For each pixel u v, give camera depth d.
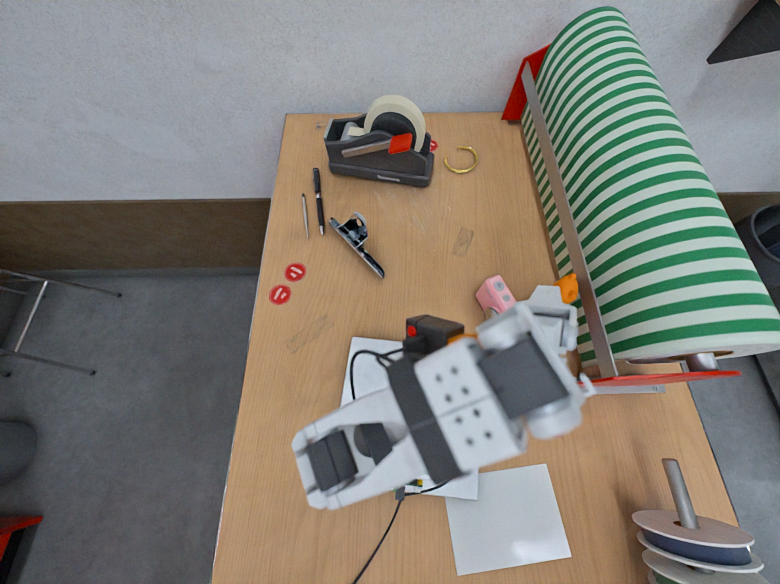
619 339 0.318
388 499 0.351
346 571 0.326
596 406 0.390
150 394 1.105
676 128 0.320
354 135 0.466
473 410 0.123
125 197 0.832
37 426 1.062
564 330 0.187
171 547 0.938
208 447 1.042
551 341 0.177
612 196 0.329
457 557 0.331
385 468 0.152
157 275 1.267
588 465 0.365
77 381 1.120
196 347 1.170
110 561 0.924
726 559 0.250
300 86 0.557
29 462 1.021
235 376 1.131
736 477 1.020
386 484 0.151
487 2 0.447
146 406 1.089
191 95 0.568
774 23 0.434
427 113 0.588
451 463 0.124
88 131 0.636
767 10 0.441
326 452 0.173
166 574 0.914
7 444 0.960
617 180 0.327
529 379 0.118
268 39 0.486
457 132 0.570
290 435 0.375
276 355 0.412
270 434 0.375
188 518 0.966
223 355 1.159
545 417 0.115
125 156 0.699
